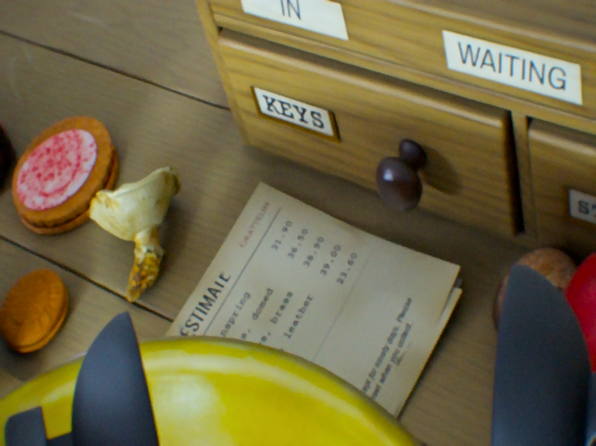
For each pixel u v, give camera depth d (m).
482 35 0.485
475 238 0.582
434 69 0.519
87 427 0.159
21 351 0.627
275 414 0.420
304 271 0.601
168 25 0.757
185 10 0.761
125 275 0.641
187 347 0.426
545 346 0.154
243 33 0.596
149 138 0.700
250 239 0.625
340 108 0.574
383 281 0.581
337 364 0.562
